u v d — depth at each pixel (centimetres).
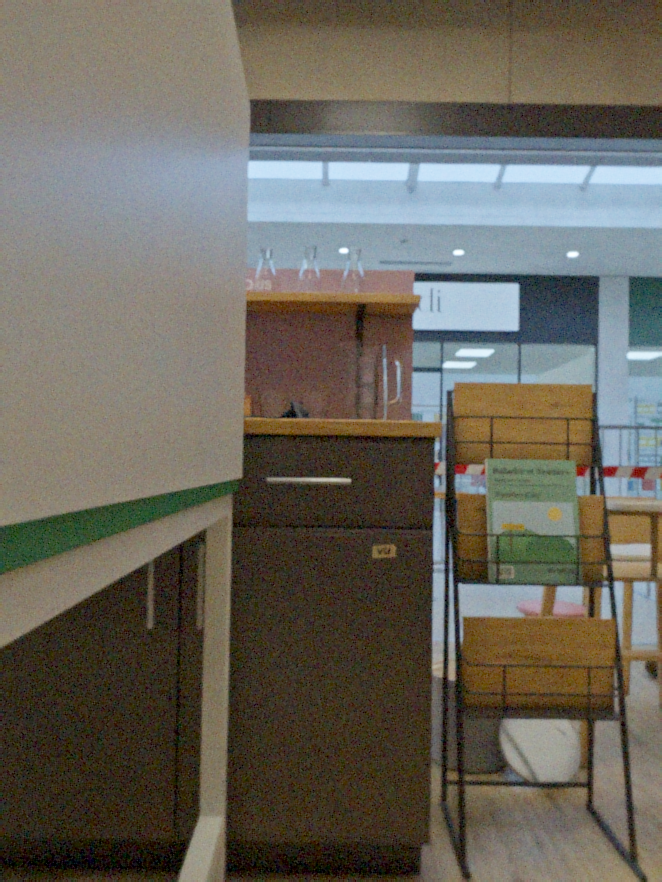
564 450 176.0
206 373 87.4
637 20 351.1
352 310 181.3
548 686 159.5
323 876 145.2
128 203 50.8
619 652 159.6
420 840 139.6
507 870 148.5
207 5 83.3
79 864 146.5
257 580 141.0
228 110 103.3
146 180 55.9
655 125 349.6
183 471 73.5
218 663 125.2
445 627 176.2
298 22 351.8
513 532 165.2
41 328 35.4
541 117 349.9
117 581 141.1
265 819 139.6
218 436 98.9
